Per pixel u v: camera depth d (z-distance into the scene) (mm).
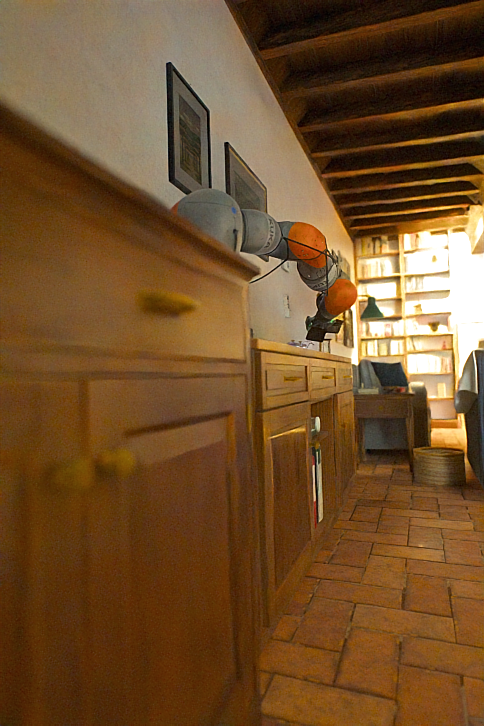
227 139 2117
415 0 2225
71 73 1153
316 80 2822
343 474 2199
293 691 1029
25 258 386
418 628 1269
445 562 1708
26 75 1016
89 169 435
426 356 5934
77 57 1176
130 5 1413
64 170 421
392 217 5467
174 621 589
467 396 2623
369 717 945
